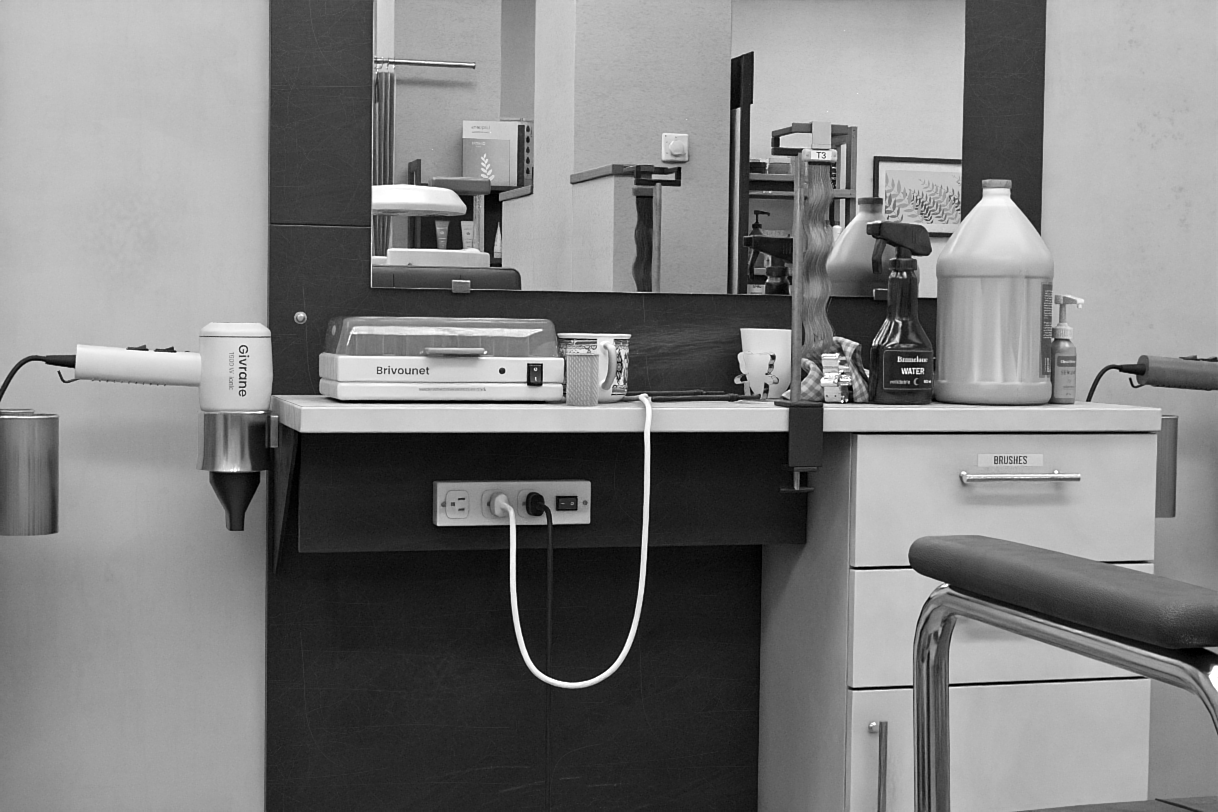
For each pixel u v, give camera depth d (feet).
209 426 7.886
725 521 8.361
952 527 8.100
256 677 8.505
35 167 8.156
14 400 8.177
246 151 8.388
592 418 7.634
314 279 8.401
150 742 8.395
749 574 9.004
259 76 8.388
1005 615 3.732
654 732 8.915
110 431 8.289
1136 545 8.338
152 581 8.365
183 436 8.372
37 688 8.257
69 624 8.280
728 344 8.924
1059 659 8.263
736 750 9.028
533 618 8.735
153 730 8.396
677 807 8.962
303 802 8.494
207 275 8.368
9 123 8.120
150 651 8.377
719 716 8.997
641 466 8.248
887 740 7.939
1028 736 8.241
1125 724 8.364
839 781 8.127
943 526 8.089
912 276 8.276
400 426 7.431
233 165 8.376
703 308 8.884
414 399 7.706
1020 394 8.290
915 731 4.118
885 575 8.028
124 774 8.372
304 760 8.486
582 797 8.837
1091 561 3.581
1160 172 9.587
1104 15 9.464
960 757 8.159
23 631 8.231
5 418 7.299
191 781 8.450
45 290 8.190
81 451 8.261
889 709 8.061
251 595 8.482
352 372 7.626
